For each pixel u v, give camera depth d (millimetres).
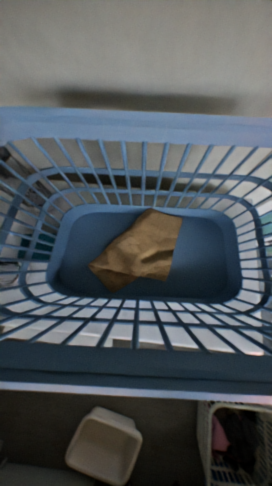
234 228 357
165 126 192
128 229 366
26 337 332
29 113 187
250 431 784
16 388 97
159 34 197
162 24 189
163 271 347
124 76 243
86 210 395
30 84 267
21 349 123
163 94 261
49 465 853
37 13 191
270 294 250
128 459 800
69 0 180
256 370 114
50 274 326
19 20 198
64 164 463
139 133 201
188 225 400
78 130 201
